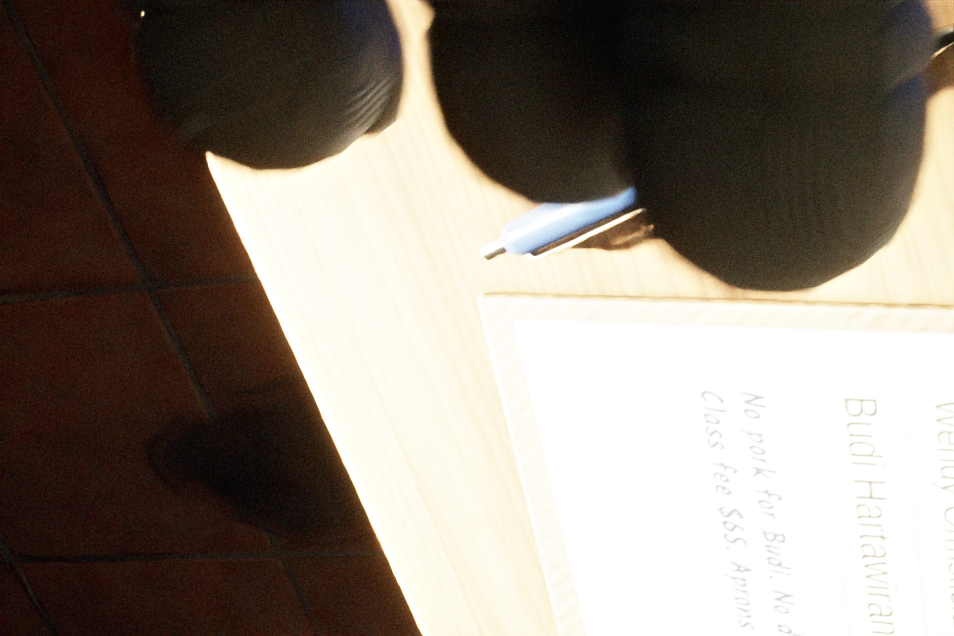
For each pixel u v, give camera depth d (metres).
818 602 0.549
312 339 0.555
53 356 1.745
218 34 0.105
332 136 0.109
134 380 1.731
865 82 0.083
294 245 0.535
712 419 0.520
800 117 0.083
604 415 0.531
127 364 1.722
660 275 0.503
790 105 0.083
